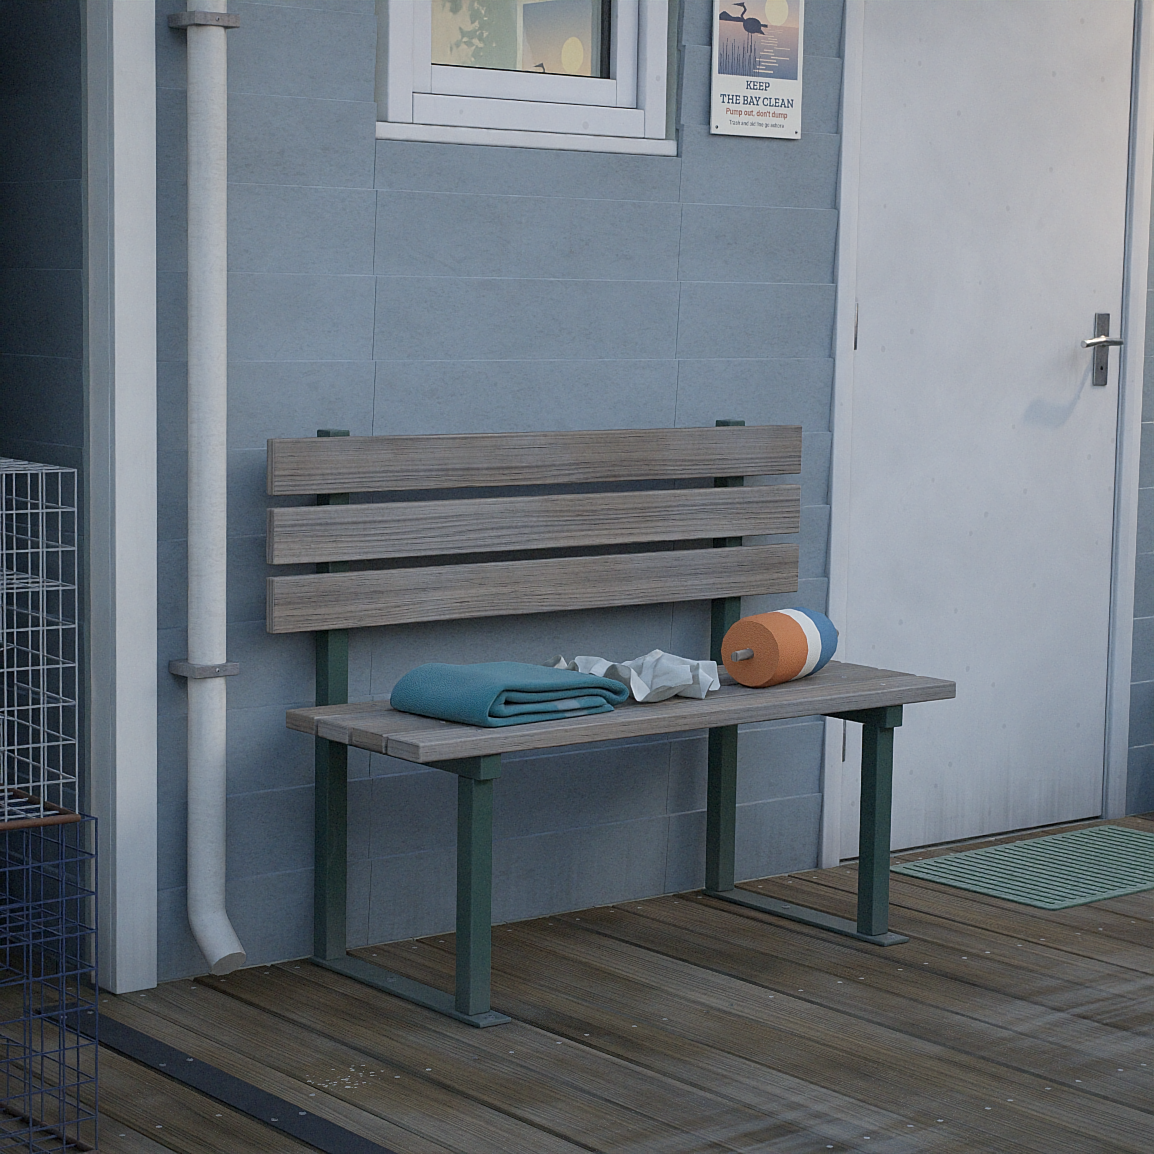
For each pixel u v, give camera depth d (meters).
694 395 4.753
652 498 4.594
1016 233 5.255
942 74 5.080
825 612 5.016
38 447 4.240
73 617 4.197
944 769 5.276
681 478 4.633
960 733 5.295
